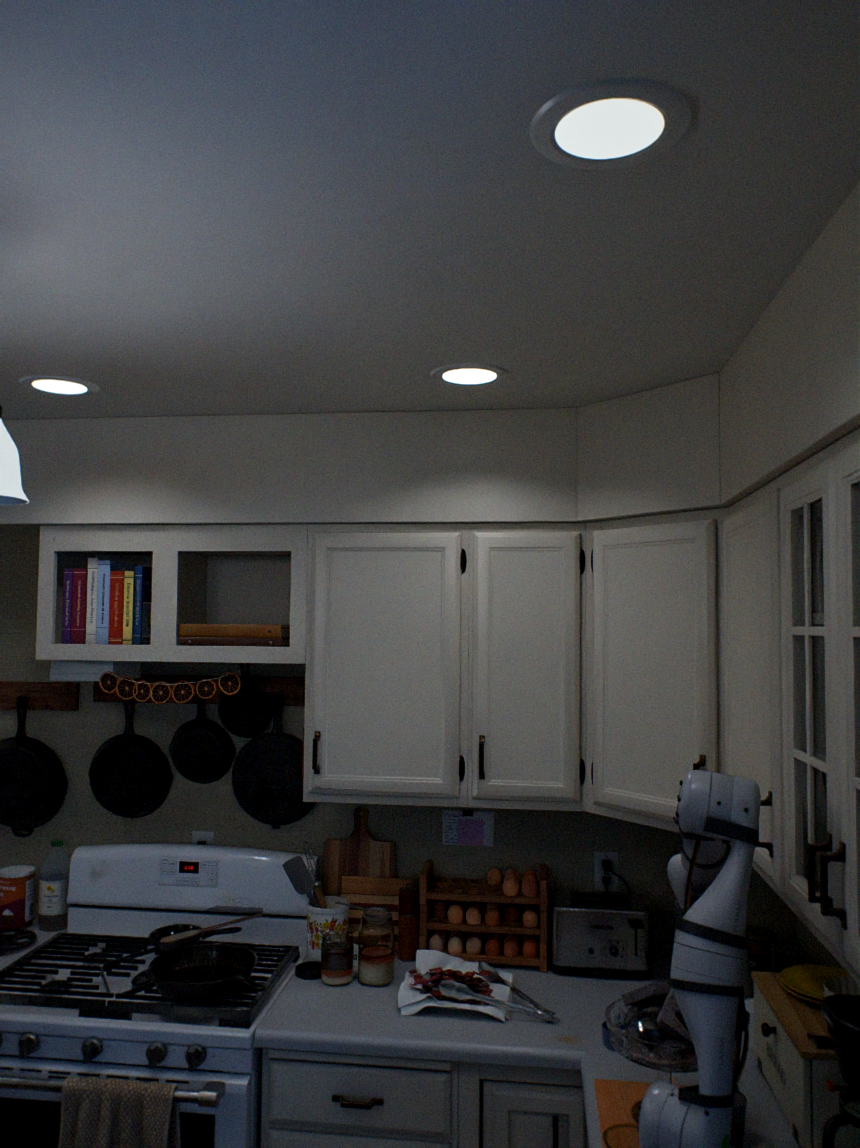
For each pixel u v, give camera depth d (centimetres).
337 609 240.4
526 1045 199.1
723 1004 116.0
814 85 94.6
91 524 252.0
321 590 240.5
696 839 129.7
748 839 121.2
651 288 151.7
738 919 119.3
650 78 93.6
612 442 224.1
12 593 286.7
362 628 239.3
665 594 212.0
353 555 240.7
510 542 234.8
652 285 150.4
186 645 247.8
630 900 245.2
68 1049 208.9
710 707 200.5
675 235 131.1
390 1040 201.4
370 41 88.1
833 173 112.8
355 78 94.1
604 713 224.8
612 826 259.2
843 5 82.4
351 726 238.2
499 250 136.9
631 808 216.6
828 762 126.3
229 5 83.2
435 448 238.4
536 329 173.2
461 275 146.9
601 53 89.6
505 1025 208.9
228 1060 204.0
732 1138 148.7
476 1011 216.4
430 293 155.0
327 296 156.9
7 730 284.3
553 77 93.6
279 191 118.9
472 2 82.5
